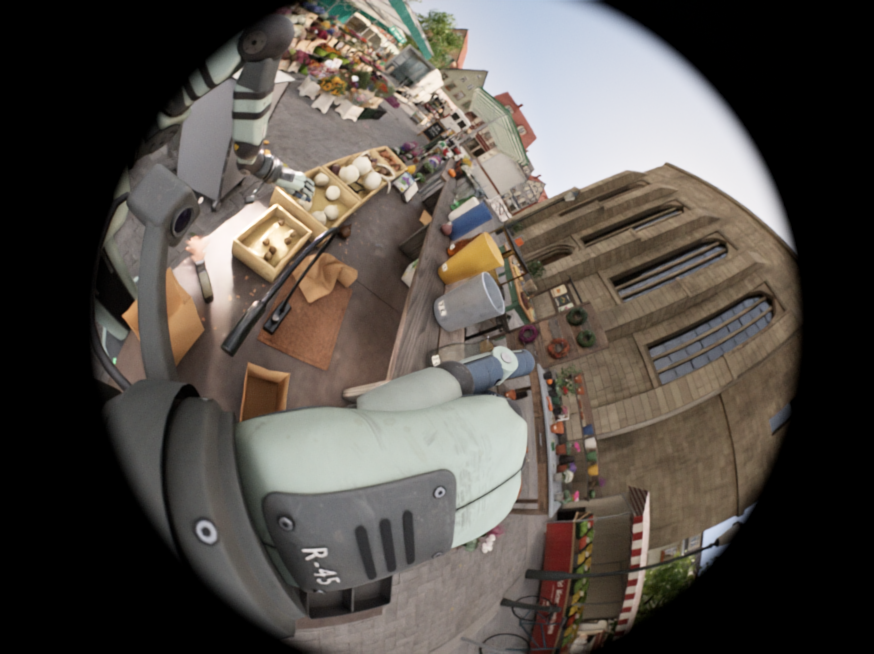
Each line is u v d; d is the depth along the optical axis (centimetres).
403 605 55.5
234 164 53.2
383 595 21.7
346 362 52.5
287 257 40.1
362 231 74.3
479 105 329.8
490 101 246.3
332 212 54.6
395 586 65.4
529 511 135.2
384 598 20.8
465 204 86.0
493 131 478.6
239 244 29.3
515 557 177.9
